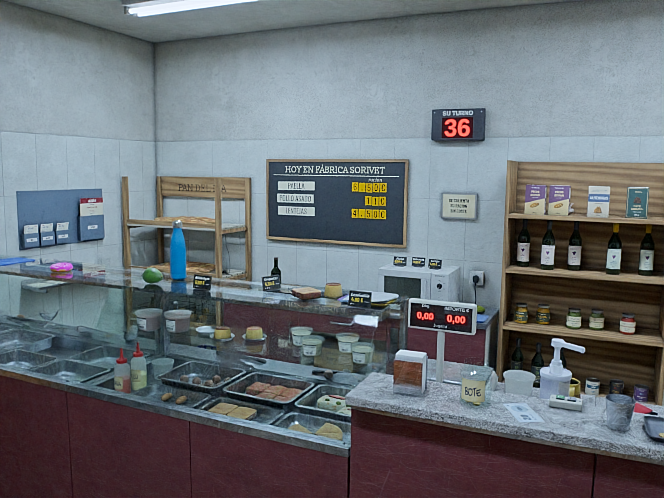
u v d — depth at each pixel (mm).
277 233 4422
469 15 3694
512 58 3616
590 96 3456
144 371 2636
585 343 3595
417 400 1749
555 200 3369
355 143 4104
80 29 4067
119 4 3631
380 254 4118
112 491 2327
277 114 4342
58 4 3622
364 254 4168
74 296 4172
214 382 2662
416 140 3920
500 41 3634
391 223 4037
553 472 1594
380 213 4058
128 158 4569
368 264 4163
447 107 3817
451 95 3798
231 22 4075
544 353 3705
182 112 4698
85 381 2542
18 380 2494
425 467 1751
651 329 3403
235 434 2034
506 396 1785
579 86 3475
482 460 1675
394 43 3916
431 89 3848
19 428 2529
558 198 3360
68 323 4137
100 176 4322
